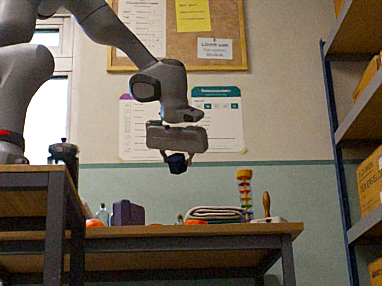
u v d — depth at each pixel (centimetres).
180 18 265.8
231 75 258.0
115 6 266.5
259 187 240.5
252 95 255.1
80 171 239.3
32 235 166.8
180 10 267.3
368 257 232.4
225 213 205.7
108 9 179.2
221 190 239.3
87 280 216.9
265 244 172.8
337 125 249.5
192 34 263.2
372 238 232.7
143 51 188.8
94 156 241.9
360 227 214.3
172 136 184.8
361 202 229.2
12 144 143.2
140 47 188.4
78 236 157.2
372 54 262.3
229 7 269.2
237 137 247.6
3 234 166.5
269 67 260.3
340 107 255.0
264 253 200.0
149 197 236.8
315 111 253.8
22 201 146.2
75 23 282.0
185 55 259.3
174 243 171.6
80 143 243.6
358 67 262.4
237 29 265.2
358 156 247.3
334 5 260.6
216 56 259.8
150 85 177.4
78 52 276.6
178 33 263.1
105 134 245.5
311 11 271.7
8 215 157.5
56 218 123.1
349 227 234.1
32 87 151.3
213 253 197.1
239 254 200.1
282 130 249.9
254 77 258.2
